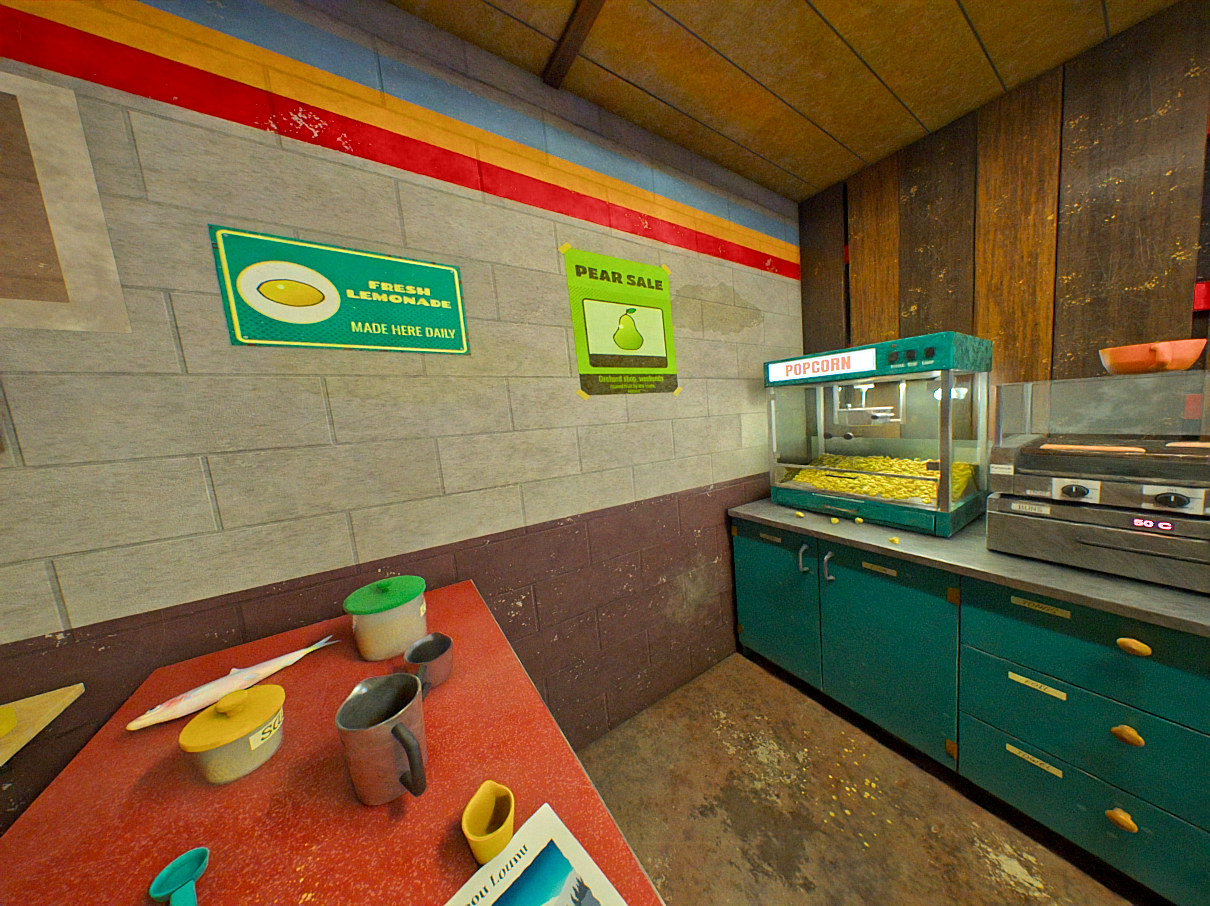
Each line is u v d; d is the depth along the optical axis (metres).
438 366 0.894
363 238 0.801
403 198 0.839
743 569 1.481
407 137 0.838
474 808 0.351
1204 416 0.945
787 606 1.333
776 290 1.652
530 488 1.040
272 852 0.349
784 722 1.229
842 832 0.907
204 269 0.671
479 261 0.937
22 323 0.566
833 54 0.987
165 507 0.657
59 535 0.594
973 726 0.926
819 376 1.268
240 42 0.684
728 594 1.553
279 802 0.396
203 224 0.668
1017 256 1.173
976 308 1.267
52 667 0.596
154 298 0.639
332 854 0.345
